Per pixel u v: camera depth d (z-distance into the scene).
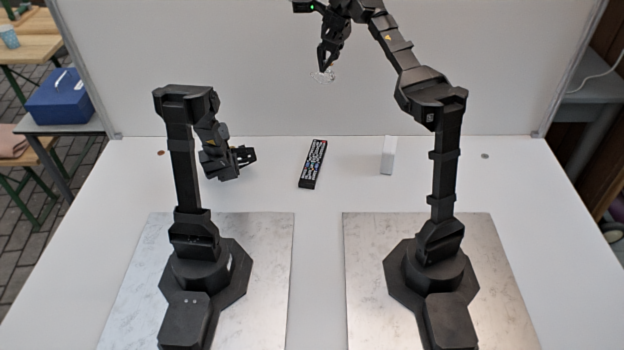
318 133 1.335
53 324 0.890
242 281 0.935
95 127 1.441
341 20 0.890
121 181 1.205
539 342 0.832
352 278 0.945
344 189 1.164
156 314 0.890
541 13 1.052
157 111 0.753
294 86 1.214
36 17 2.016
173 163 0.776
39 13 2.049
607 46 1.582
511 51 1.126
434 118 0.703
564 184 1.161
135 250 1.013
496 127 1.305
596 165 1.662
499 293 0.910
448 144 0.721
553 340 0.844
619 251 1.901
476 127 1.307
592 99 1.412
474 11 1.052
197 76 1.197
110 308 0.914
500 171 1.204
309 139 1.328
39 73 3.185
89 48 1.142
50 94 1.438
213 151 0.929
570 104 1.474
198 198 0.818
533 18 1.062
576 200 1.117
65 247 1.037
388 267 0.954
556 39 1.100
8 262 1.928
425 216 1.073
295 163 1.247
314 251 1.014
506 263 0.966
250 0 1.043
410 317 0.874
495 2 1.035
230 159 0.995
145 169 1.240
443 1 1.036
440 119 0.689
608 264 0.971
